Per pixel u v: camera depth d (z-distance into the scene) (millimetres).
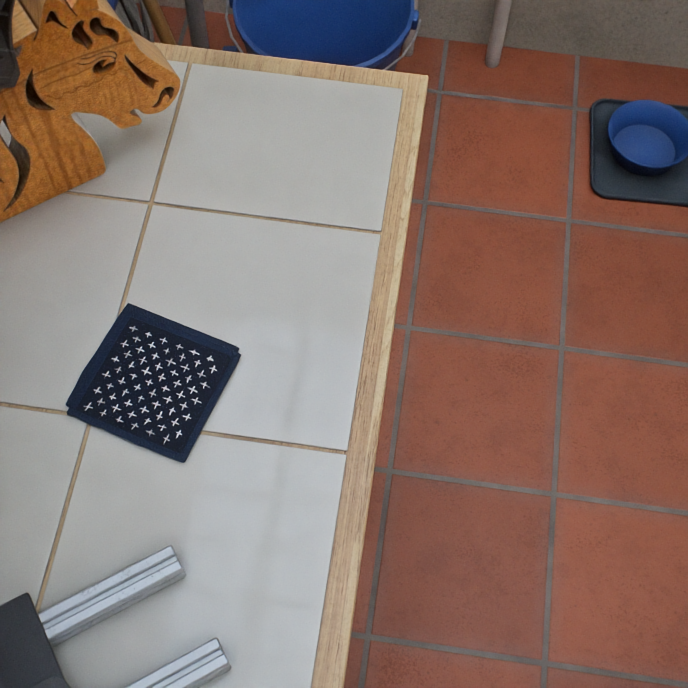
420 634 1476
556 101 1928
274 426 797
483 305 1725
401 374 1664
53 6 734
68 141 849
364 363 826
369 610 1491
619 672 1456
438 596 1502
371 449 792
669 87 1947
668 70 1966
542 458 1602
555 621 1487
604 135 1886
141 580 721
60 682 673
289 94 948
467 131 1892
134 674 712
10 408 801
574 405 1644
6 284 852
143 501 768
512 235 1790
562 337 1700
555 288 1742
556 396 1651
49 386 810
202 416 796
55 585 739
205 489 773
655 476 1591
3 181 843
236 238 876
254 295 850
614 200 1827
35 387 810
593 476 1589
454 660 1460
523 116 1910
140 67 828
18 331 832
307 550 753
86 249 868
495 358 1680
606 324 1712
